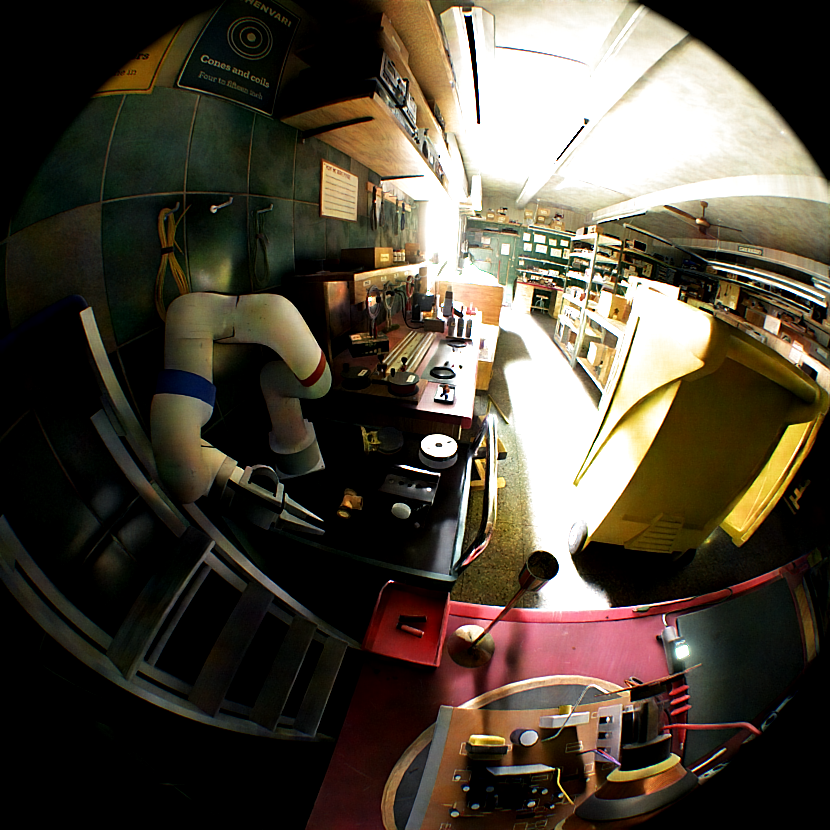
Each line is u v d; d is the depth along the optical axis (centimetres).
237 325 34.5
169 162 21.8
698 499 84.5
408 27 29.7
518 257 649.0
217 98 20.1
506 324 541.7
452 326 140.5
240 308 33.9
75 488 19.3
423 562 48.3
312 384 49.3
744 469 68.3
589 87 74.3
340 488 62.9
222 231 43.9
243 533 67.8
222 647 35.0
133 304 28.7
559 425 233.2
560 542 133.5
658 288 212.0
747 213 121.9
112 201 15.1
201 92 15.3
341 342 118.4
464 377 102.1
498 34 51.4
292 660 50.2
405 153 80.0
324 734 48.5
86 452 22.4
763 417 56.0
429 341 132.1
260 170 45.7
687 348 59.6
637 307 98.2
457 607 39.3
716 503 81.2
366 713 23.1
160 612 23.5
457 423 81.8
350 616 82.2
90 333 18.6
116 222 18.3
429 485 59.5
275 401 55.6
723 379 60.1
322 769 35.7
